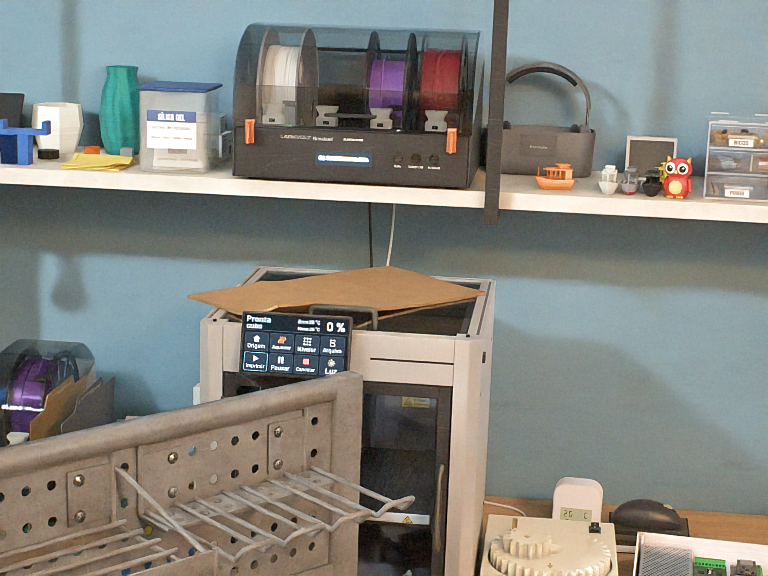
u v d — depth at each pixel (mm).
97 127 2555
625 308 2508
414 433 2344
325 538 1829
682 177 2188
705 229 2461
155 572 1400
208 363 1961
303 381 1767
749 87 2400
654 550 2200
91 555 1588
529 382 2559
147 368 2643
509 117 2461
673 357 2517
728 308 2486
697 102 2416
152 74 2522
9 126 2496
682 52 2401
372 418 2296
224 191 2253
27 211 2606
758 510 2558
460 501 1959
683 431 2544
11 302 2648
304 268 2565
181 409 1643
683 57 2403
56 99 2553
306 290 2148
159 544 1650
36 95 2556
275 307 1935
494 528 2270
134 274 2607
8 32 2537
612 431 2560
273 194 2244
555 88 2441
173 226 2578
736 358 2503
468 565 1991
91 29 2518
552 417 2568
